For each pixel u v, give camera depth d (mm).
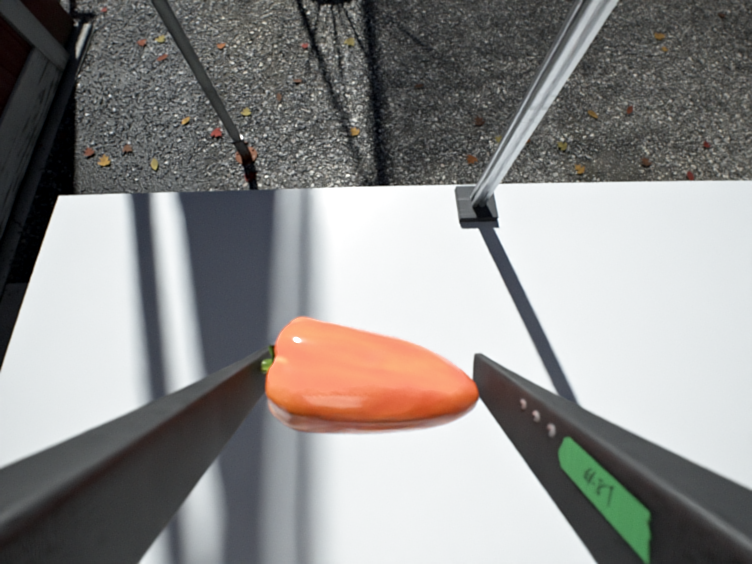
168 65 1597
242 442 362
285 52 1648
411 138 1470
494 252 448
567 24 229
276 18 1737
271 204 467
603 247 454
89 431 51
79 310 408
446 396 101
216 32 1686
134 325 404
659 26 1782
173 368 387
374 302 420
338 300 420
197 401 68
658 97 1600
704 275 443
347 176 1396
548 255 448
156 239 444
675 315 423
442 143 1468
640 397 387
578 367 397
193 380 383
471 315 417
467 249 449
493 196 465
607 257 449
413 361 102
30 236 1267
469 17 1772
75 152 1413
